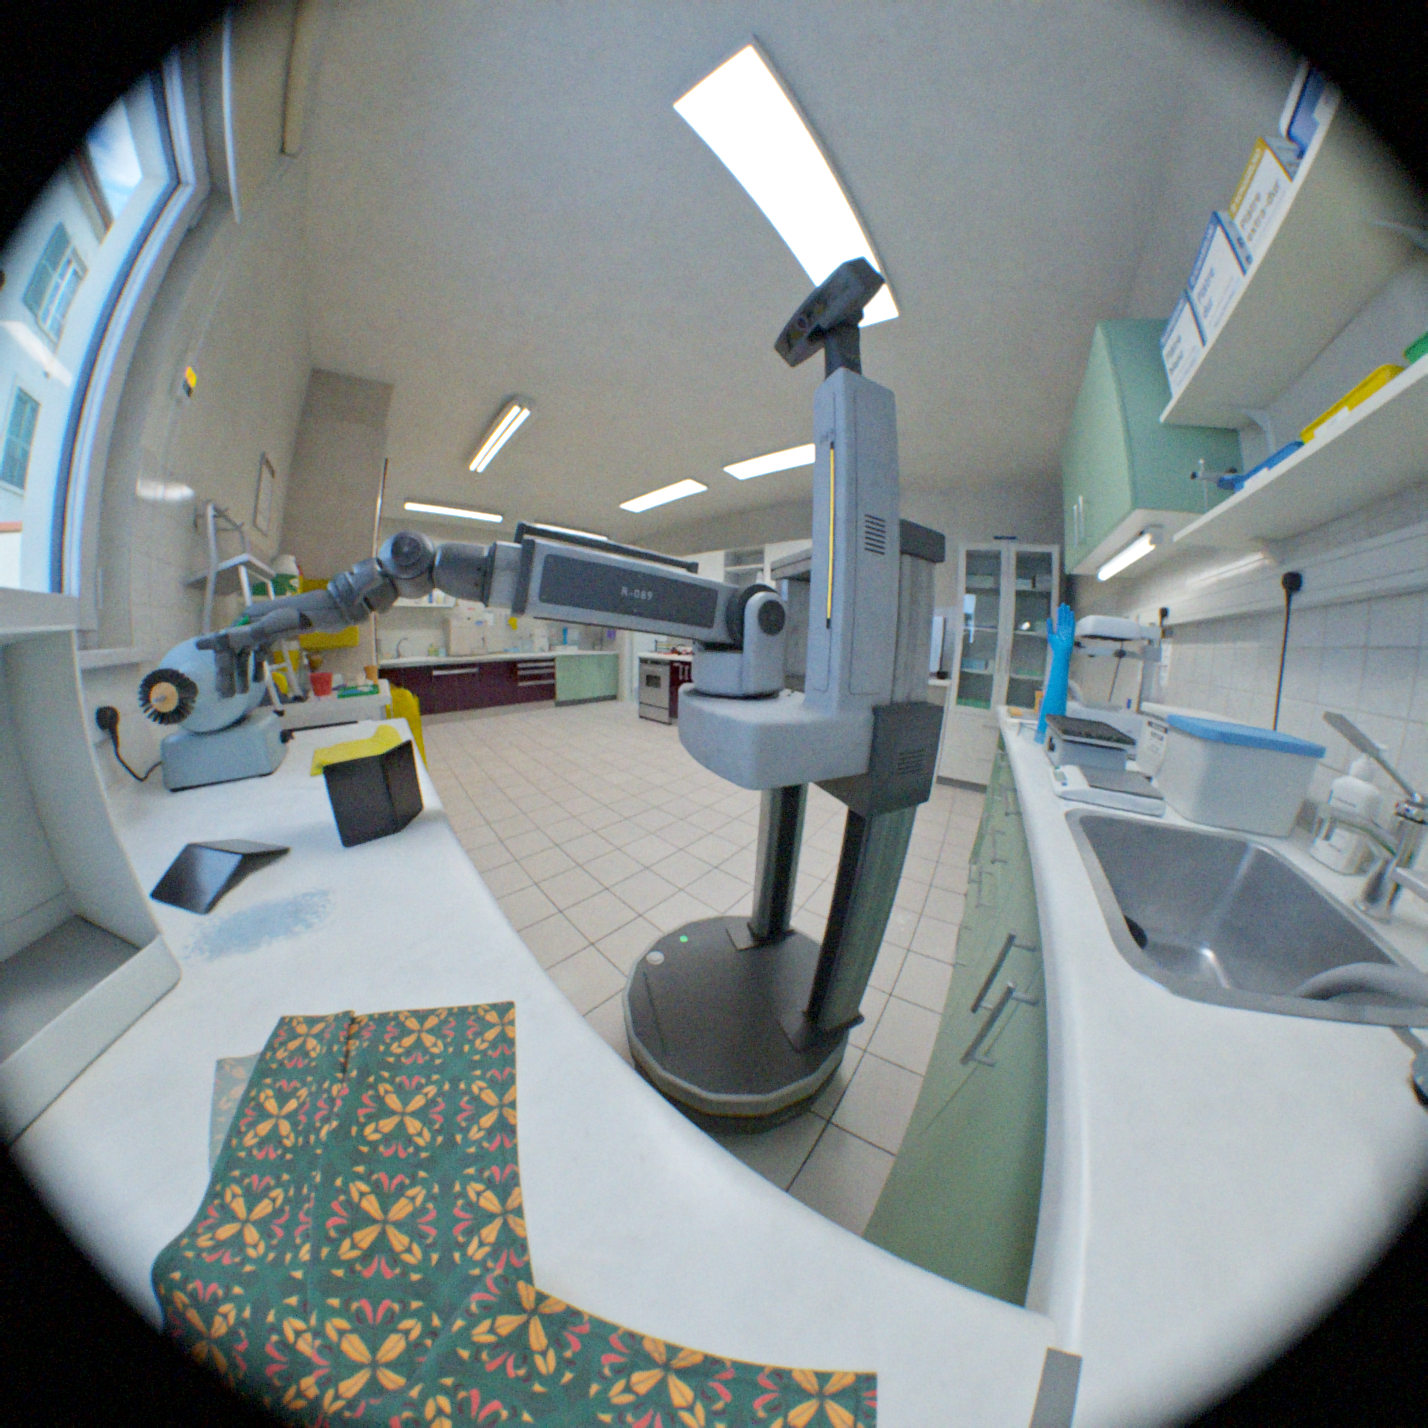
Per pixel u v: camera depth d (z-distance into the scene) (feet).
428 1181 0.191
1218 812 1.017
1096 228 1.287
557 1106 0.376
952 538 9.410
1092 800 1.501
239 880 0.548
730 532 14.406
